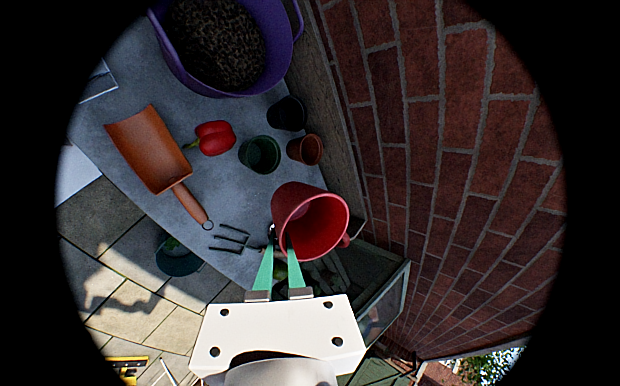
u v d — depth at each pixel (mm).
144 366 969
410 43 250
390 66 300
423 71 269
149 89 262
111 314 830
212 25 255
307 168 614
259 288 147
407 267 646
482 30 173
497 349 672
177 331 1187
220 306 117
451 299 708
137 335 962
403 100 332
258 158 466
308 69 387
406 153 415
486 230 386
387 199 575
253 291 140
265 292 140
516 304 445
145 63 242
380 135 430
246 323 107
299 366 77
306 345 97
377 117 400
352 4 253
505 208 318
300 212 316
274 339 99
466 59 213
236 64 310
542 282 335
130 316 920
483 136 271
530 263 338
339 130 467
